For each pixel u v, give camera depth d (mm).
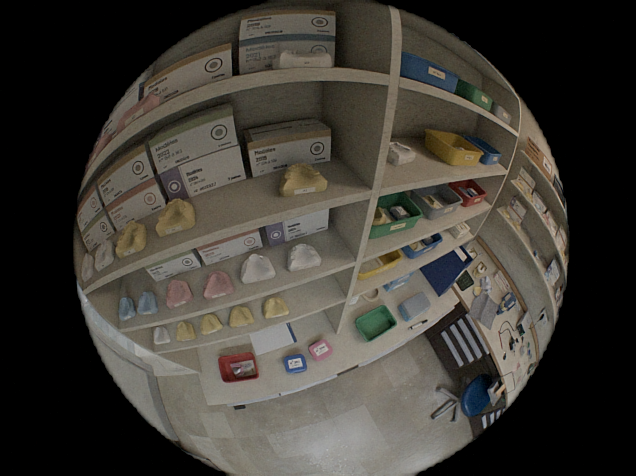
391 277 703
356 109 299
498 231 1263
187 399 1218
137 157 221
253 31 158
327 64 187
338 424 1245
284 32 179
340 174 378
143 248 253
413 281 1150
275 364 847
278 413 1299
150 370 1255
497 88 344
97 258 205
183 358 664
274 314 595
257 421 1220
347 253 514
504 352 837
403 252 776
